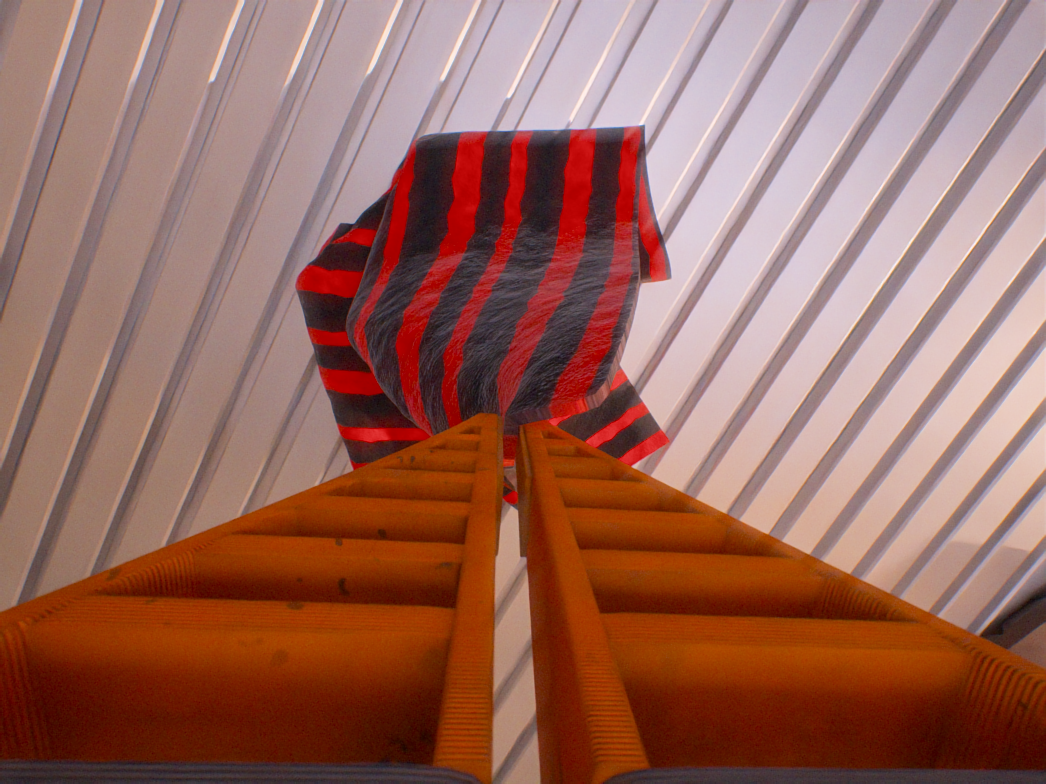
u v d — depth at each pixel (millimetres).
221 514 291
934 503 307
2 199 248
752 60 257
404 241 228
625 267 171
